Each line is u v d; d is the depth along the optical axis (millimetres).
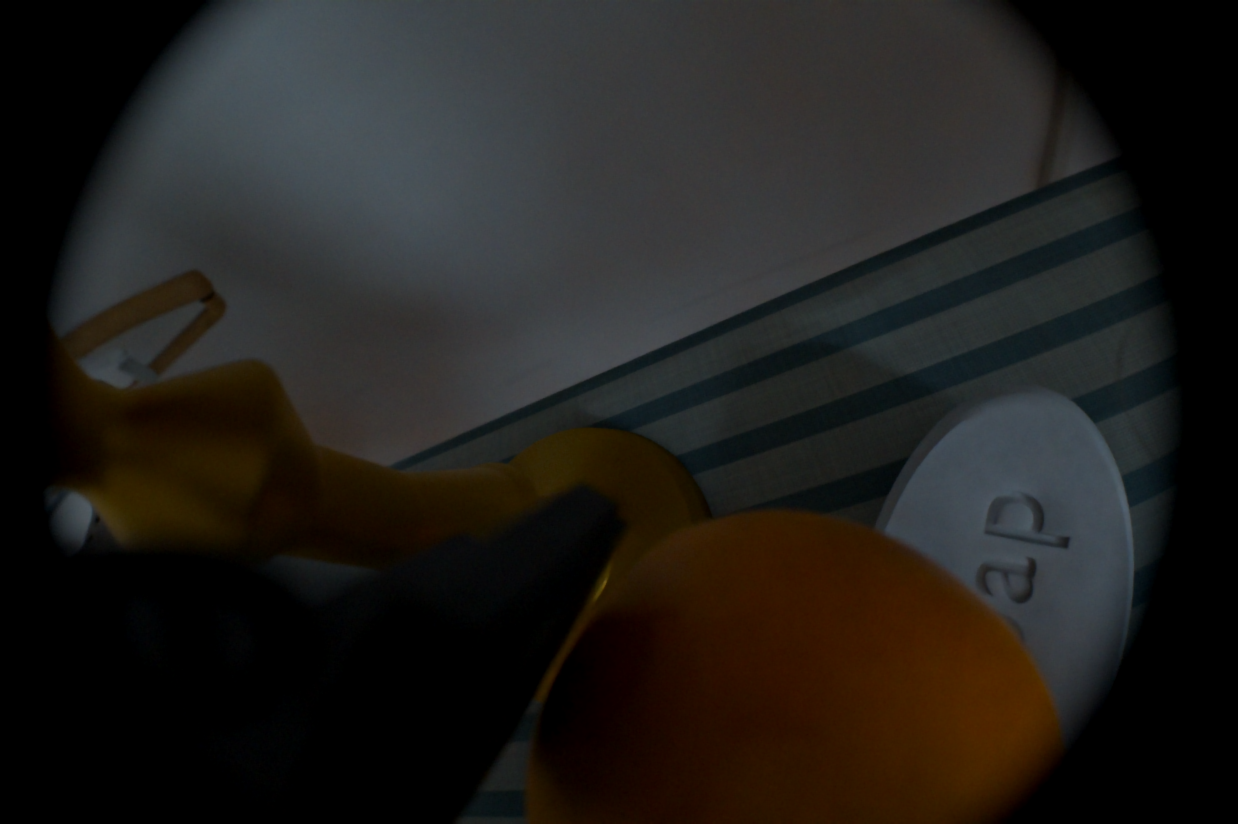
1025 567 87
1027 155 348
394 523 87
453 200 318
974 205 392
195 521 56
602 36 244
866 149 331
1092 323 114
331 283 360
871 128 316
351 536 81
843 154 333
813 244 410
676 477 147
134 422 55
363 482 83
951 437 97
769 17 246
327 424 530
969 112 310
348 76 237
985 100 302
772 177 343
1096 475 83
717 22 245
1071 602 81
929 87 291
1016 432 91
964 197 383
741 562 51
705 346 168
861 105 300
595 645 52
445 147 285
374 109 256
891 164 345
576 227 356
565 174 316
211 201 279
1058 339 118
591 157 308
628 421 171
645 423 168
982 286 132
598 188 330
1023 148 341
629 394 175
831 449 137
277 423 63
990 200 389
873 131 318
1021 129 325
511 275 386
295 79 232
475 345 455
